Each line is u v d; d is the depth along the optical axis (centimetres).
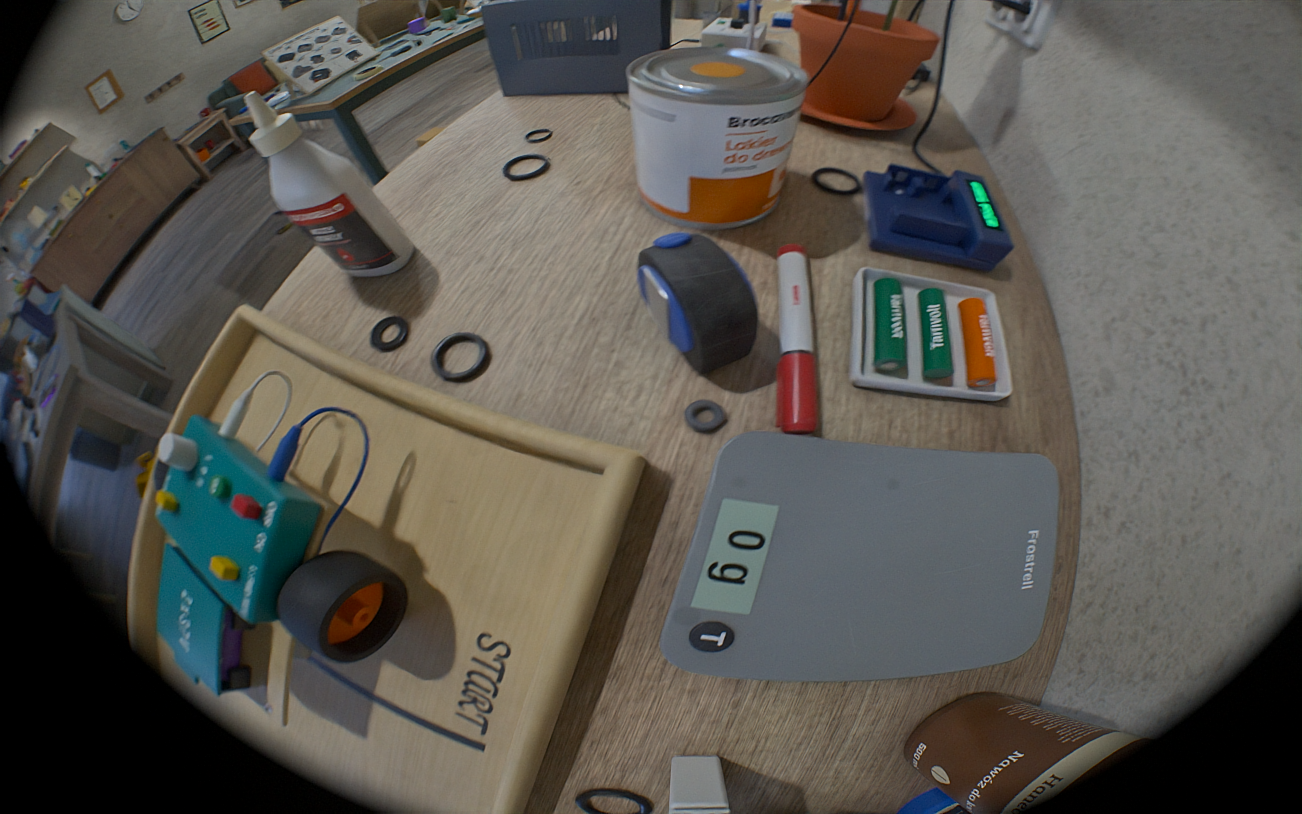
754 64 23.5
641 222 29.0
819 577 12.9
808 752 6.5
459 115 221.4
